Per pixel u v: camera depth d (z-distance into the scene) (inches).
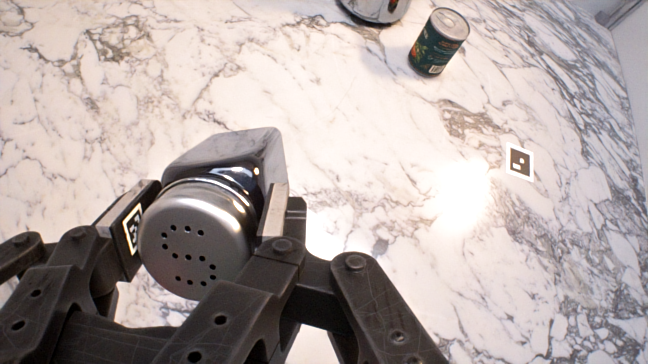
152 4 20.40
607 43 29.15
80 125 16.67
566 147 22.27
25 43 17.75
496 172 20.24
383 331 2.44
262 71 19.83
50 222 14.58
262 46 20.50
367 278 3.00
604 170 22.38
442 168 19.62
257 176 5.02
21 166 15.16
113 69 18.22
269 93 19.38
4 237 13.72
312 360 14.81
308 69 20.43
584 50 27.44
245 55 20.05
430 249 17.74
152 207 3.87
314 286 3.16
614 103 25.65
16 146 15.45
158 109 17.85
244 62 19.85
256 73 19.71
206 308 2.31
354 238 17.26
